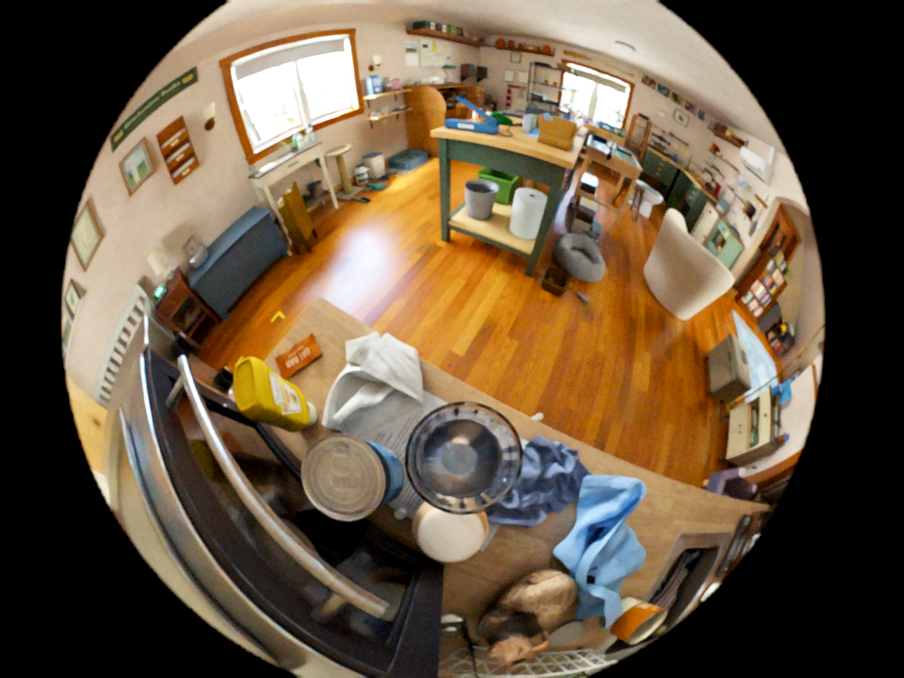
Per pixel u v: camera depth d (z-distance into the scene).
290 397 0.257
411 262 1.764
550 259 1.779
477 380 1.266
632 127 2.317
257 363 0.212
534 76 2.732
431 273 1.697
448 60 2.405
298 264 1.822
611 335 1.388
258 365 0.212
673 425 0.983
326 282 1.684
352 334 0.393
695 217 1.974
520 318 1.477
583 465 0.262
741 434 0.555
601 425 1.075
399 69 1.970
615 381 1.210
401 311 1.521
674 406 1.053
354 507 0.164
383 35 1.365
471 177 2.605
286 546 0.059
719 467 0.658
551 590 0.121
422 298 1.575
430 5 0.971
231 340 1.409
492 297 1.571
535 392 1.214
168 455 0.059
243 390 0.189
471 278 1.665
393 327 1.457
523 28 1.552
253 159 1.371
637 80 1.607
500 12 1.073
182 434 0.088
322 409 0.321
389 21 1.194
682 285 1.227
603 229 2.075
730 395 0.812
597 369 1.263
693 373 1.156
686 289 1.205
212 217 1.301
